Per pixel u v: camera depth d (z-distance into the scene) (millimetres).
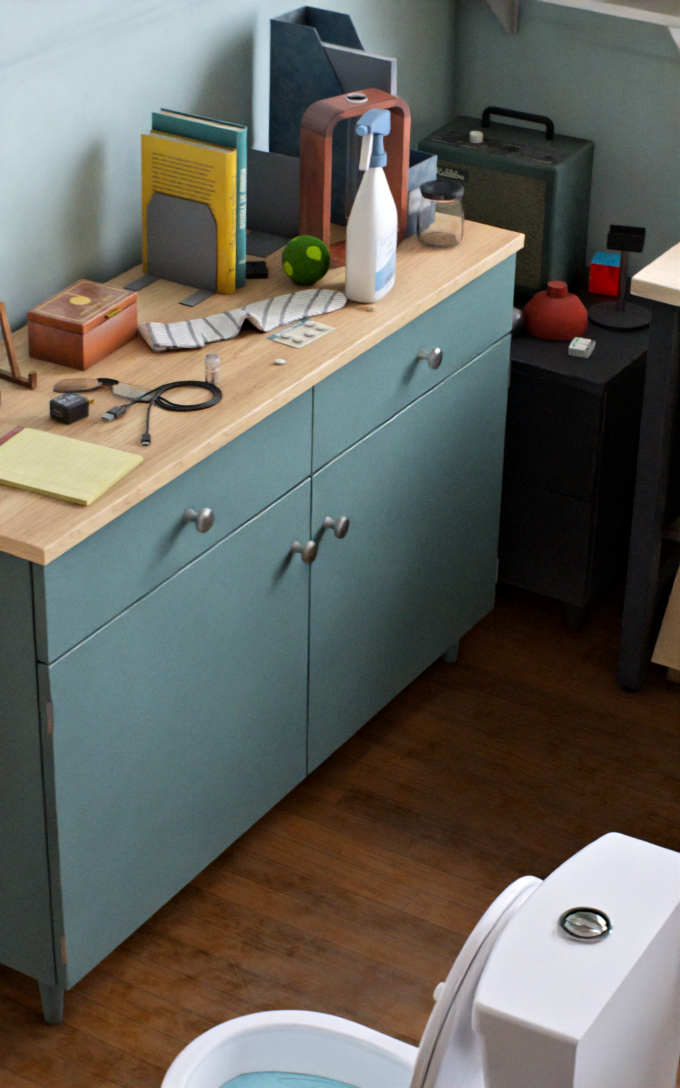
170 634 2905
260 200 3418
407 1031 3039
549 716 3712
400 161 3334
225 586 2995
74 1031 3011
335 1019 2560
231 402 2934
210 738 3074
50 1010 3006
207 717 3051
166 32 3264
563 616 3985
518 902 2189
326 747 3394
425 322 3286
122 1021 3033
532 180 3791
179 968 3133
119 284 3254
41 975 2938
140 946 3171
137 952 3159
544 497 3796
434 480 3461
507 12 3939
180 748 3010
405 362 3266
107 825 2900
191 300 3207
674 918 2184
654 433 3538
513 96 4035
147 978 3112
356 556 3304
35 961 2932
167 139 3180
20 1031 3006
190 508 2862
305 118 3236
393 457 3318
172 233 3230
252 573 3049
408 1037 3029
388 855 3375
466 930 3230
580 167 3859
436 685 3780
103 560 2720
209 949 3172
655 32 3841
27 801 2801
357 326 3154
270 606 3119
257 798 3245
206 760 3082
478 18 4003
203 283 3240
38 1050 2975
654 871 2222
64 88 3092
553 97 3995
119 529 2731
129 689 2855
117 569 2753
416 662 3590
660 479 3576
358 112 3233
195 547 2899
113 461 2767
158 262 3266
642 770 3588
